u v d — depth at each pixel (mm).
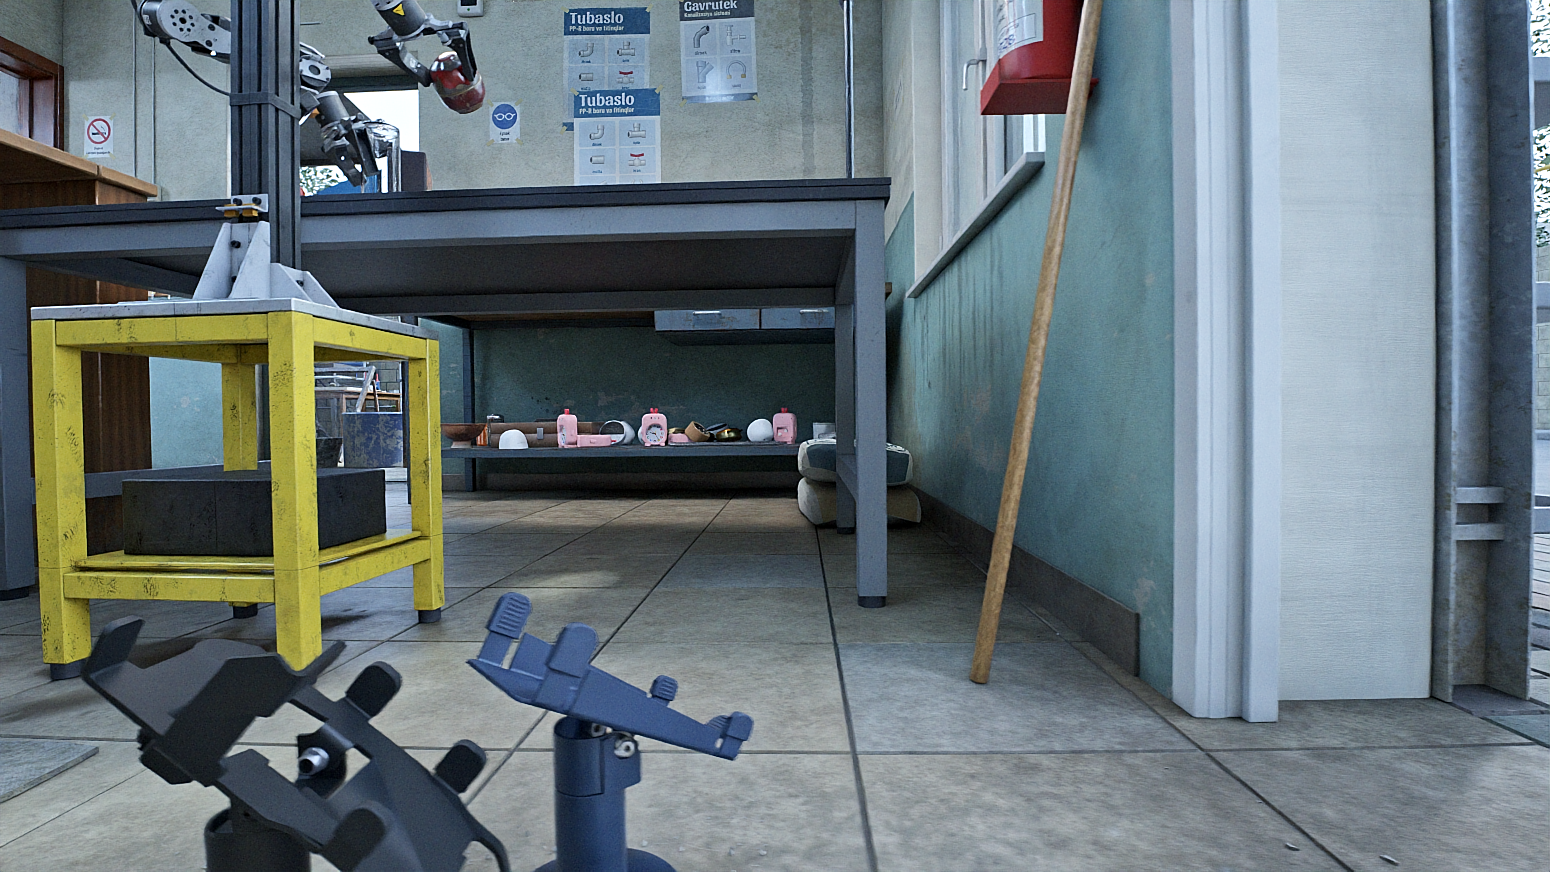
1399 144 748
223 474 988
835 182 1156
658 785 607
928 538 1866
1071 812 555
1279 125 753
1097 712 745
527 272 1695
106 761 643
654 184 1168
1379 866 474
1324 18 748
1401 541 757
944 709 761
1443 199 744
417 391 1101
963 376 1744
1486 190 780
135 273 1506
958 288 1786
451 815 342
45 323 841
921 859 499
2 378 1240
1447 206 739
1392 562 758
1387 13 746
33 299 1543
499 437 2922
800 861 499
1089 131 972
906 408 2671
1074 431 1043
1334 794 569
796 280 1835
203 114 3377
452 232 1195
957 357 1808
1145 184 817
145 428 1656
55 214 1215
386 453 5201
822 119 3277
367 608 1201
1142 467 835
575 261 1588
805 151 3283
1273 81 696
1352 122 750
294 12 1010
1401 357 753
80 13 3388
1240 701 722
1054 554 1130
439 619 1123
